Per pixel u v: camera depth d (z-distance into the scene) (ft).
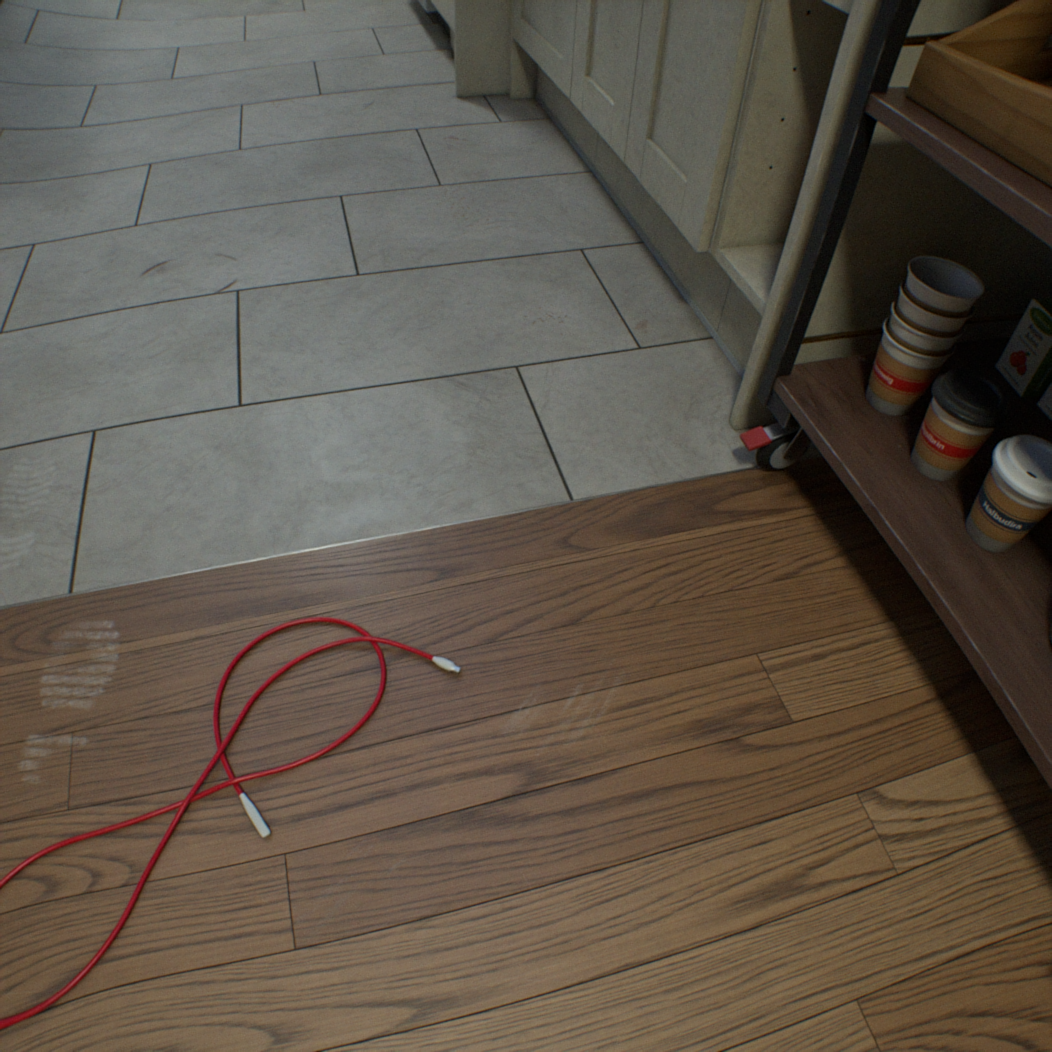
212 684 2.447
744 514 3.023
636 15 3.431
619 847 2.158
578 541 2.899
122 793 2.193
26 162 5.048
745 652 2.600
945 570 2.263
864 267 2.816
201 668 2.484
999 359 2.941
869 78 2.001
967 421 2.263
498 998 1.892
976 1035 1.850
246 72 6.302
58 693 2.394
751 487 3.123
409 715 2.401
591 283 4.099
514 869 2.109
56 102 5.799
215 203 4.599
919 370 2.528
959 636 2.144
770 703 2.476
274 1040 1.793
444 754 2.321
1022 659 2.060
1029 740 1.920
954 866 2.132
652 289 4.080
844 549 2.921
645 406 3.440
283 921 1.990
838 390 2.812
